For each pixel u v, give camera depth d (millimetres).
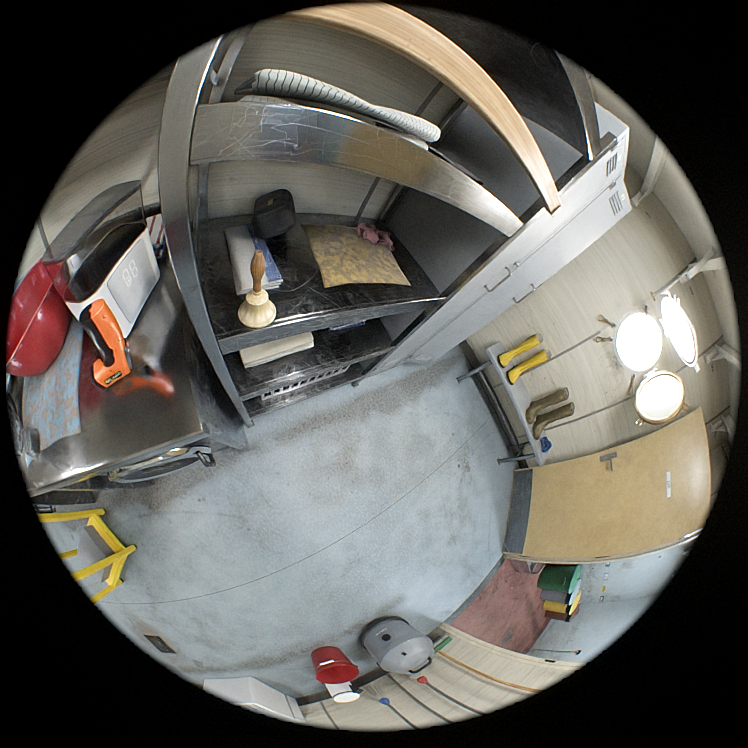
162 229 279
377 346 979
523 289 895
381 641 526
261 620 514
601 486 862
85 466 100
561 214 429
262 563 732
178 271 166
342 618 695
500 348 1660
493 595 1060
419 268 759
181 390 253
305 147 125
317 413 1251
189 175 91
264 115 76
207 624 326
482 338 1913
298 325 431
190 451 470
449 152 495
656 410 513
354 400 1392
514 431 1850
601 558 505
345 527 1017
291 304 453
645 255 506
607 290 878
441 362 1909
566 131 142
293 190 529
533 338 1379
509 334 1678
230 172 355
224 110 52
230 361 667
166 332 268
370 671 426
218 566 609
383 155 164
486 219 347
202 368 402
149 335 249
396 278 659
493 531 1383
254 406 961
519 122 104
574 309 1149
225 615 434
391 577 947
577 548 731
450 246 672
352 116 338
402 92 275
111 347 151
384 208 764
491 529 1385
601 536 614
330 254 578
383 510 1151
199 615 344
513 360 1711
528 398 1580
